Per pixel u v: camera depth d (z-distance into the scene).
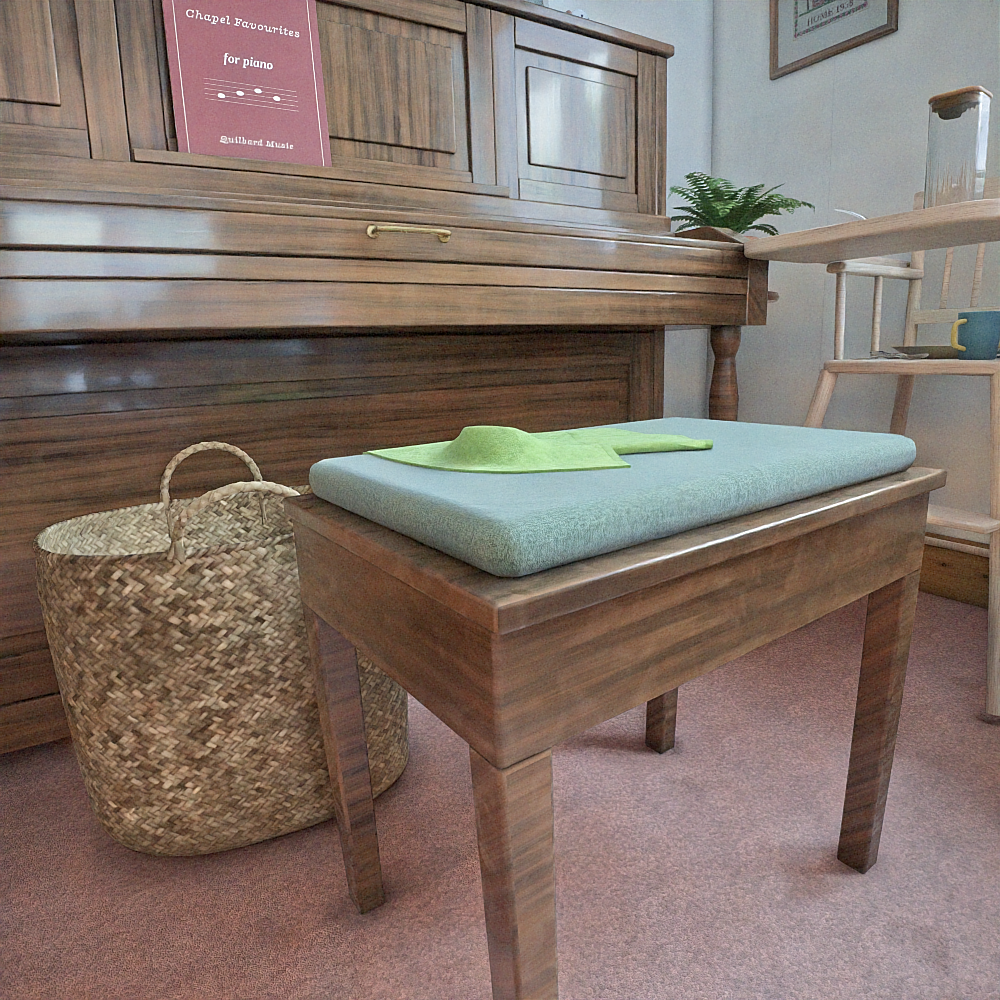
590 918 0.681
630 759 0.954
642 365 1.444
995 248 1.332
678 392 2.003
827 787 0.872
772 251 1.088
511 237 0.918
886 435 0.637
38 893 0.724
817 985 0.592
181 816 0.734
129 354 0.930
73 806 0.876
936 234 0.934
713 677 1.185
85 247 0.662
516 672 0.358
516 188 1.209
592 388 1.386
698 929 0.662
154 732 0.698
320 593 0.578
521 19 1.155
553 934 0.413
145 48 0.872
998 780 0.864
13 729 0.925
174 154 0.875
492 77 1.148
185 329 0.728
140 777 0.711
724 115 1.851
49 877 0.749
